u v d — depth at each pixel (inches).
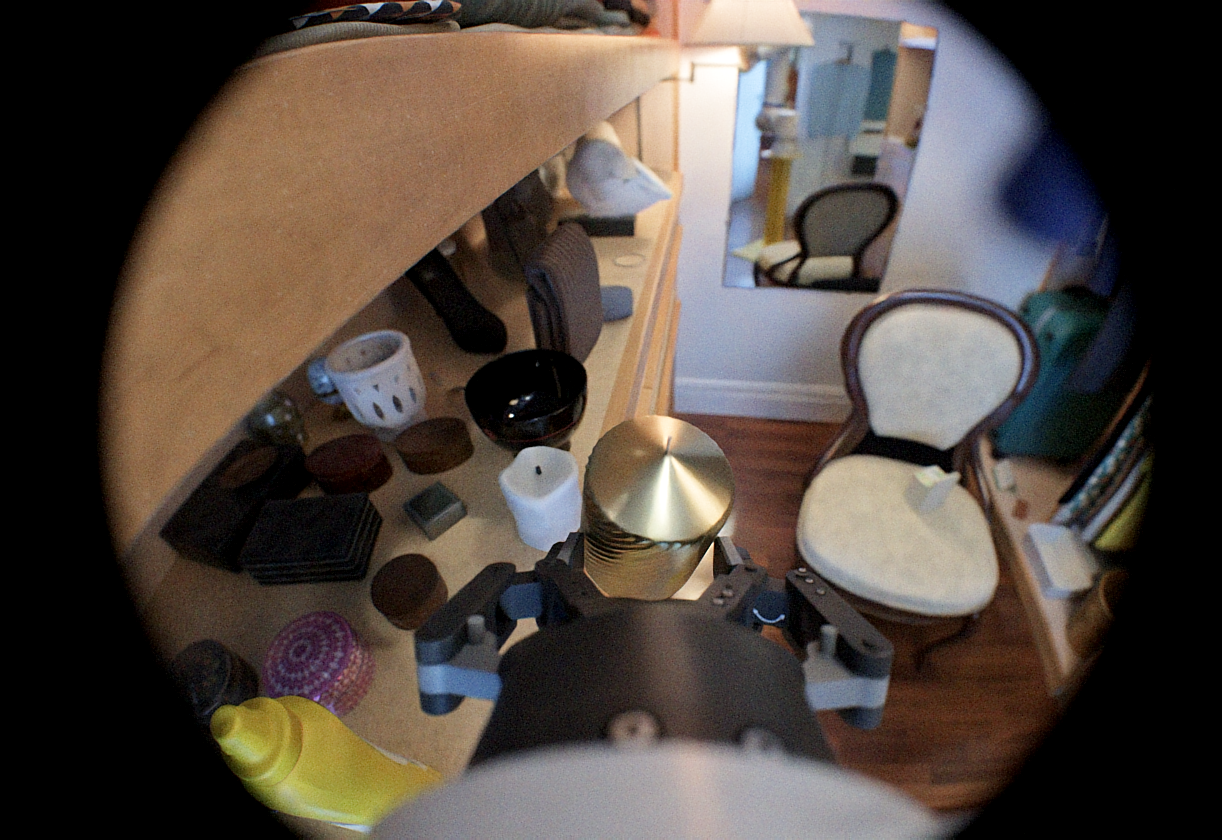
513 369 21.08
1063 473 67.59
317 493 19.91
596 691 2.74
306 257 4.77
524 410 21.58
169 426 3.40
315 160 4.68
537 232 34.37
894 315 46.63
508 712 2.98
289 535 15.95
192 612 15.35
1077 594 50.68
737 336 76.63
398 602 14.27
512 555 17.15
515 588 6.73
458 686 4.84
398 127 6.00
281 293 4.50
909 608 41.73
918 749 44.34
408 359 20.54
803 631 6.52
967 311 44.14
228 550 16.11
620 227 41.15
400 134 6.07
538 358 21.03
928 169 54.96
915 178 56.05
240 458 19.36
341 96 4.87
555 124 12.28
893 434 51.25
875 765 43.80
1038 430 64.29
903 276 65.12
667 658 3.02
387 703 13.21
